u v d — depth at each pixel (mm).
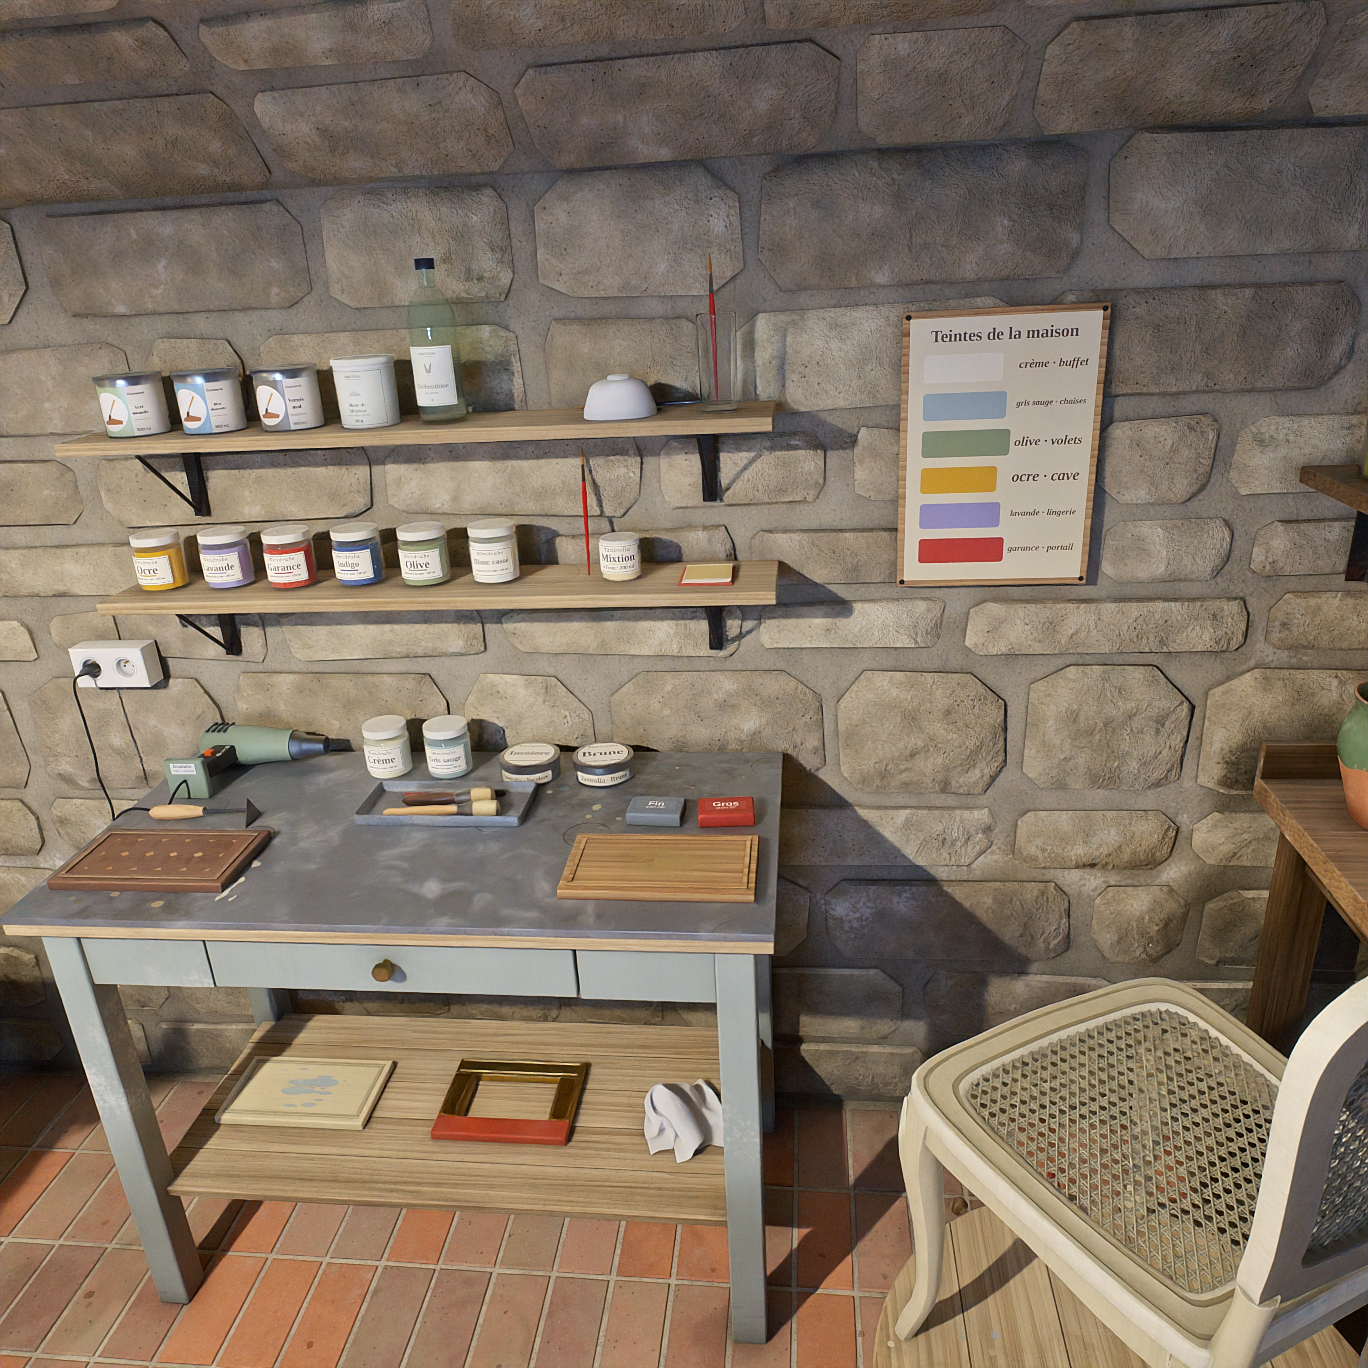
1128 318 1708
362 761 2106
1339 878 1638
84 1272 2072
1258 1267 904
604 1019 2365
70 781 2276
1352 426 1736
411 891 1657
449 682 2107
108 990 1771
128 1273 2066
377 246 1799
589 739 2110
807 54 1487
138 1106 1848
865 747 2037
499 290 1807
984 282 1727
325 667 2126
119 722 2209
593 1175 1902
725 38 1480
